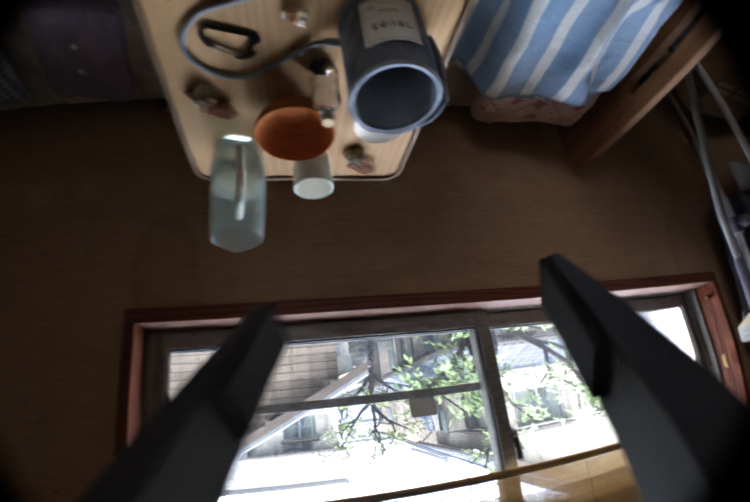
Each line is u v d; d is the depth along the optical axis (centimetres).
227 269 89.4
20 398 70.6
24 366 73.2
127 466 5.6
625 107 91.8
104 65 77.5
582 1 65.7
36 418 69.8
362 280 93.6
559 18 69.2
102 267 84.7
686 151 137.2
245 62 48.2
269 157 67.2
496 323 104.8
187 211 93.6
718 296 108.6
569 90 82.5
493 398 93.2
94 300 81.5
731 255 108.3
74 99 89.6
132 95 87.3
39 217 86.6
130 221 90.2
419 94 43.7
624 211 117.3
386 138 63.7
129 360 76.3
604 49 76.9
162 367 84.2
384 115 44.9
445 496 79.7
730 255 108.6
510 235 105.9
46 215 87.1
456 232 103.5
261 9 41.5
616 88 94.0
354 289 92.4
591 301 6.6
